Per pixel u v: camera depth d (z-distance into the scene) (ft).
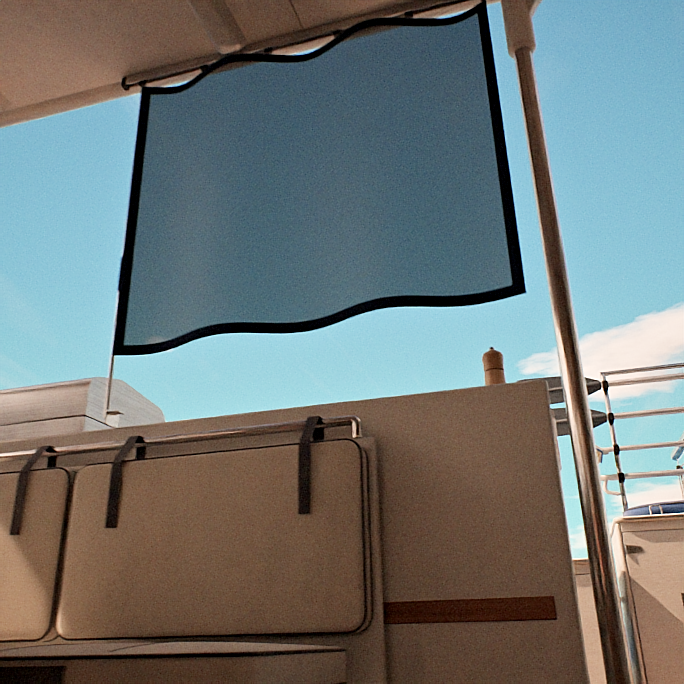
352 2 6.340
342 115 6.115
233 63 6.636
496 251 5.260
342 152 5.970
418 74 6.075
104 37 6.648
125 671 2.997
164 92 7.018
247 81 6.538
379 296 5.256
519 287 5.057
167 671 2.944
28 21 6.462
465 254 5.354
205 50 6.817
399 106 5.921
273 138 6.311
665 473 10.467
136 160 6.695
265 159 6.215
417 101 5.957
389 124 5.849
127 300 6.140
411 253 5.362
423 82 6.042
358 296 5.354
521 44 5.678
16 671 3.066
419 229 5.452
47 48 6.756
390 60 6.121
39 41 6.676
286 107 6.452
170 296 6.066
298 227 5.950
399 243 5.396
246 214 5.982
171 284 6.111
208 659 2.919
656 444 10.655
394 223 5.470
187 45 6.756
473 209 5.480
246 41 6.714
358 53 6.240
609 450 10.824
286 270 5.804
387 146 5.764
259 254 5.843
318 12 6.433
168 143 6.768
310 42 6.624
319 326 5.525
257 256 5.834
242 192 6.067
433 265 5.335
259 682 2.936
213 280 5.790
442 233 5.451
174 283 6.093
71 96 7.330
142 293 6.167
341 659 3.941
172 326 5.923
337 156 6.001
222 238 5.919
